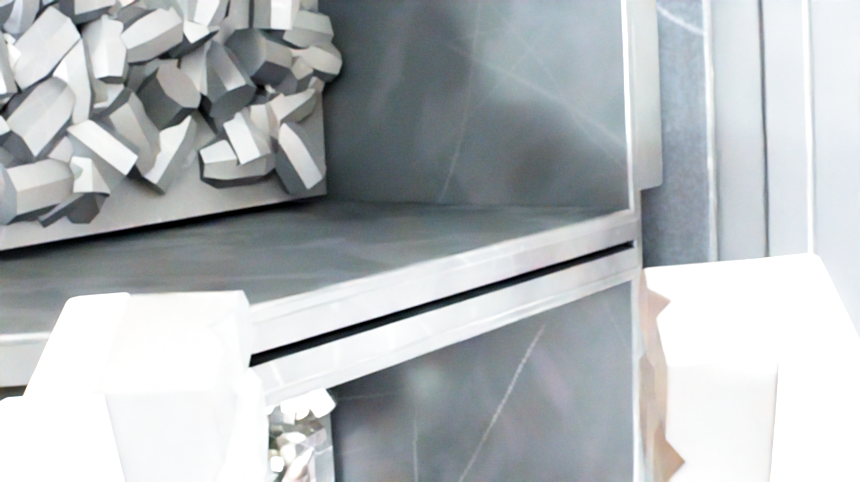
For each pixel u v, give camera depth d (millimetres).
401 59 257
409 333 179
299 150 251
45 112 196
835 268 238
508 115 246
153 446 99
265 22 244
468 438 260
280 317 157
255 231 224
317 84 256
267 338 155
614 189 236
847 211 235
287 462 258
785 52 235
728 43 243
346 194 268
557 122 240
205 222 242
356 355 169
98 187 207
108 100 213
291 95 251
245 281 170
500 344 253
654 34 240
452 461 263
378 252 192
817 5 233
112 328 105
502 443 256
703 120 241
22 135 193
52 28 200
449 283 187
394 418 269
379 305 173
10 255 207
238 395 112
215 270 181
